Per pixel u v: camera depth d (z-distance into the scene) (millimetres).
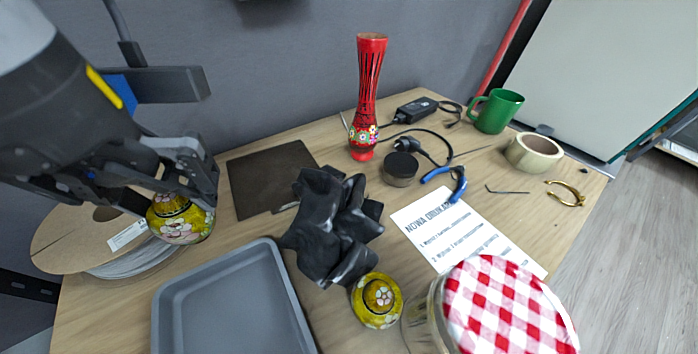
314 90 498
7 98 68
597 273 982
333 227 287
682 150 1381
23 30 67
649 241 1100
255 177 400
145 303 249
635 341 779
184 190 166
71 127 89
